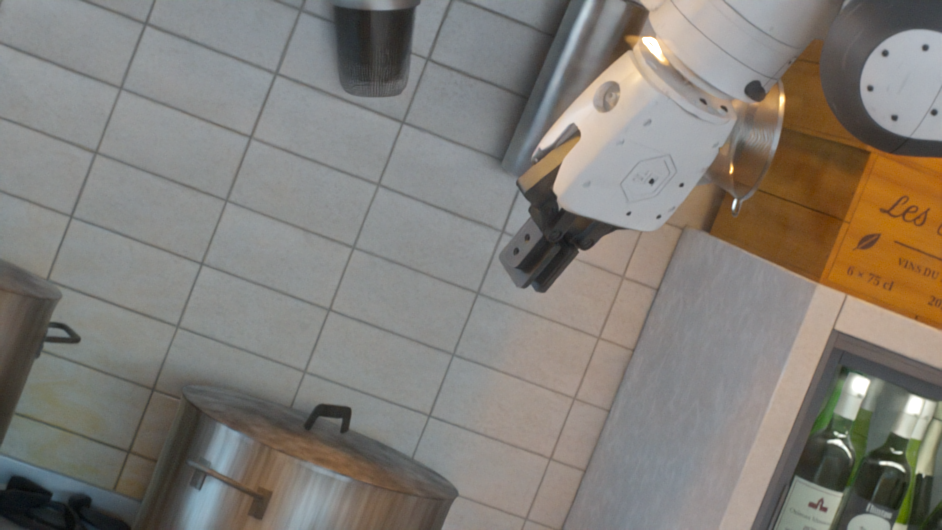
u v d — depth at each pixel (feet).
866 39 4.504
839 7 4.842
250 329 11.879
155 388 11.834
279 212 11.827
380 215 11.921
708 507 10.447
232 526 10.216
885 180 10.216
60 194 11.620
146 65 11.609
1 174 11.554
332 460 10.293
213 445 10.307
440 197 11.965
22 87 11.515
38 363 11.711
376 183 11.900
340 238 11.903
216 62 11.669
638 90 4.896
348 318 11.965
